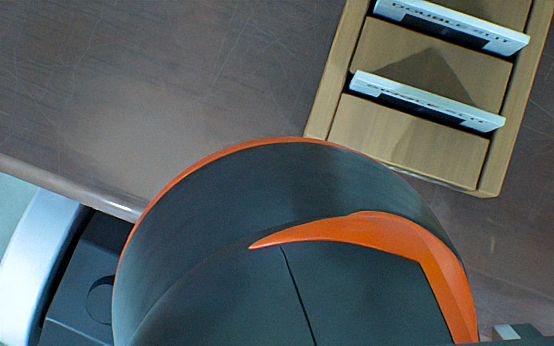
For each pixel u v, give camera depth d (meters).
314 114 0.401
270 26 0.432
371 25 0.403
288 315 0.206
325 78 0.402
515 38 0.374
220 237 0.263
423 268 0.216
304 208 0.265
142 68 0.432
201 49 0.432
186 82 0.432
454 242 0.430
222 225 0.268
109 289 1.036
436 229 0.286
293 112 0.431
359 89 0.399
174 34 0.432
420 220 0.280
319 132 0.401
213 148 0.431
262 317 0.208
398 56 0.403
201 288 0.222
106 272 1.074
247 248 0.229
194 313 0.217
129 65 0.432
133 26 0.432
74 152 0.431
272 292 0.211
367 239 0.222
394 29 0.403
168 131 0.431
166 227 0.288
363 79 0.374
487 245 0.430
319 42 0.432
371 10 0.425
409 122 0.402
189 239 0.272
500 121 0.373
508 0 0.404
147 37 0.432
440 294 0.211
